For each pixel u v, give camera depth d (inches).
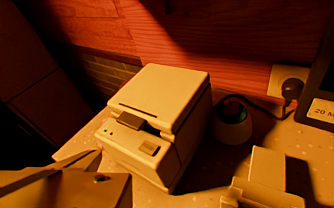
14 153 71.79
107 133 12.47
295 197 9.34
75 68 43.54
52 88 44.45
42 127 45.15
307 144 13.04
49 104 44.94
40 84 42.13
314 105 9.82
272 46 13.07
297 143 13.26
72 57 40.10
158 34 18.95
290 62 13.07
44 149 69.45
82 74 43.41
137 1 17.65
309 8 10.47
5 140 79.06
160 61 21.71
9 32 35.29
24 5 36.50
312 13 10.54
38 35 39.26
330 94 9.17
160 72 14.17
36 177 3.99
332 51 7.94
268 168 10.78
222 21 14.02
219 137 14.28
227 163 13.40
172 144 10.84
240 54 14.98
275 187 9.89
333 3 9.73
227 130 13.43
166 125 10.31
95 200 3.44
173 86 12.56
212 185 12.56
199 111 12.88
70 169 5.15
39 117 43.95
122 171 14.93
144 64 24.08
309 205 10.55
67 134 50.98
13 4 34.59
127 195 4.00
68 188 3.83
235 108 13.41
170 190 12.11
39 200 3.43
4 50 35.46
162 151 10.45
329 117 9.76
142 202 12.82
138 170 12.36
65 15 29.35
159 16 17.30
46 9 31.92
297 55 12.49
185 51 18.32
